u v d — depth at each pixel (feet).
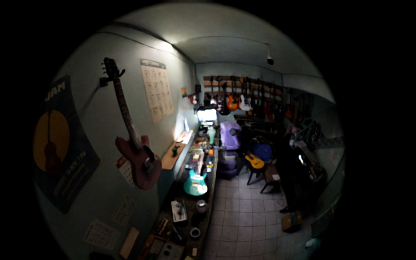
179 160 5.294
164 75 2.861
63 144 0.566
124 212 1.880
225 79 6.756
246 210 5.127
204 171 4.977
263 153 5.777
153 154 2.391
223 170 7.375
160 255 1.939
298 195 2.720
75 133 0.777
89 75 0.602
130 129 1.572
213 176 4.651
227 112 8.419
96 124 1.173
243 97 6.666
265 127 7.925
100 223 1.142
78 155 0.887
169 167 3.144
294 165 3.903
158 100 2.909
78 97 0.620
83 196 0.927
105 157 1.473
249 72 5.449
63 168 0.580
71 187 0.705
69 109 0.530
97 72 0.729
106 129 1.417
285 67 2.165
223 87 6.971
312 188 1.984
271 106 6.029
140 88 2.019
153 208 3.145
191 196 3.960
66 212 0.455
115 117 1.567
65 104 0.409
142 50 1.421
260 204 5.129
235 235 4.063
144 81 2.056
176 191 4.248
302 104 4.101
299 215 2.566
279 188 5.498
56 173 0.424
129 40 0.809
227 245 3.699
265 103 6.799
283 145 5.536
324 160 2.046
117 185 1.772
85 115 0.896
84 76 0.511
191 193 3.913
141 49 1.366
